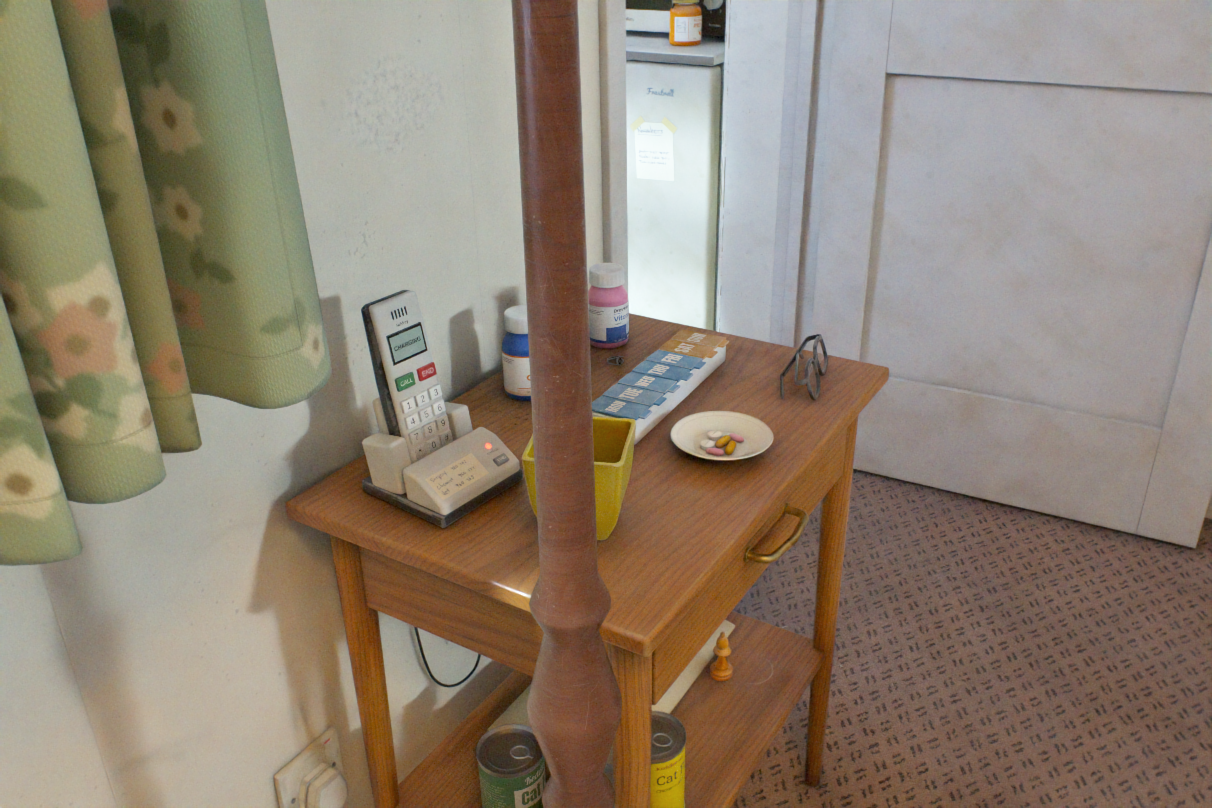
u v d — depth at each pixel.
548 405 0.546
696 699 1.327
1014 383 2.070
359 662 1.079
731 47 2.118
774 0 2.034
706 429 1.093
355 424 1.085
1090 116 1.812
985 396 2.098
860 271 2.116
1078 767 1.542
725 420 1.099
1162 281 1.864
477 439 1.006
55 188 0.562
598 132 1.353
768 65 2.092
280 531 1.027
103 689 0.891
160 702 0.947
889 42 1.910
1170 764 1.544
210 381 0.768
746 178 2.215
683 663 0.952
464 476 0.969
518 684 1.358
